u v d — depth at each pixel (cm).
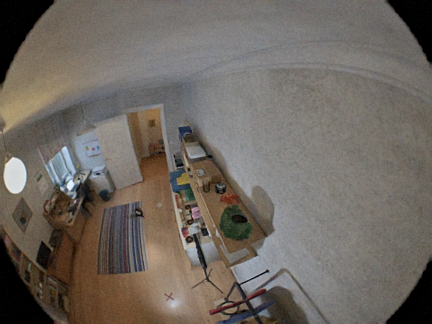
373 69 15.8
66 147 230.4
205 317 115.3
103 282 124.6
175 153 403.7
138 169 371.7
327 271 38.8
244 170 103.9
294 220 61.4
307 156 50.5
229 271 188.2
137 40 28.3
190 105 250.7
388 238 16.4
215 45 45.5
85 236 193.6
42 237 78.5
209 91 142.3
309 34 22.1
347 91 28.2
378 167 23.2
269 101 64.7
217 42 41.6
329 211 42.1
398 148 15.9
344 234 34.5
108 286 122.3
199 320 109.9
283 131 60.9
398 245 11.4
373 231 23.0
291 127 55.7
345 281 27.9
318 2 8.1
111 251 186.8
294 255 61.4
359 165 29.8
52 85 26.6
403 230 11.4
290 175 61.5
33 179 95.2
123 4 9.0
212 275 181.4
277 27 23.6
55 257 81.3
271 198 78.1
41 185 118.4
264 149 77.3
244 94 83.8
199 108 192.8
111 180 342.6
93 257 159.9
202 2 14.8
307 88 42.6
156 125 491.3
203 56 65.2
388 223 17.9
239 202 114.6
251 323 67.5
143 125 470.5
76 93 82.6
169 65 83.6
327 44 22.1
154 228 256.6
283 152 63.6
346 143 33.5
